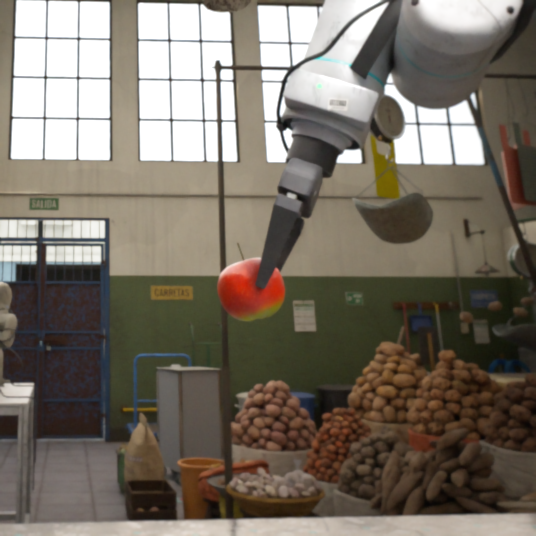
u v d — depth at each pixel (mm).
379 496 2807
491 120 8907
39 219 8299
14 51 8886
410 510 2605
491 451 2960
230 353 8008
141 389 7858
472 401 3370
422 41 656
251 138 8678
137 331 8016
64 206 8339
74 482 5641
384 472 2848
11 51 8804
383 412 3904
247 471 3850
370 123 771
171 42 9055
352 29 768
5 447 7337
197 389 5767
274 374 7975
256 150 8642
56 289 8121
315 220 8456
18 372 7867
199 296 8153
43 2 9103
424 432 3452
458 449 2777
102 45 8994
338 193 8557
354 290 8266
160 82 8907
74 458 6703
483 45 631
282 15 9236
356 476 3218
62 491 5325
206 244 8313
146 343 7988
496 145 8824
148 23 9106
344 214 8494
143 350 7966
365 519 1107
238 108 8782
